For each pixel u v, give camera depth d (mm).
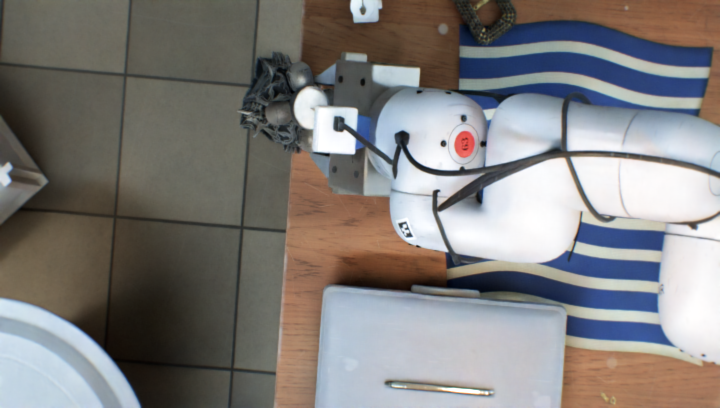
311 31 1816
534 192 1405
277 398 1807
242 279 2691
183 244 2693
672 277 1422
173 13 2702
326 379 1726
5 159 2548
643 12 1813
